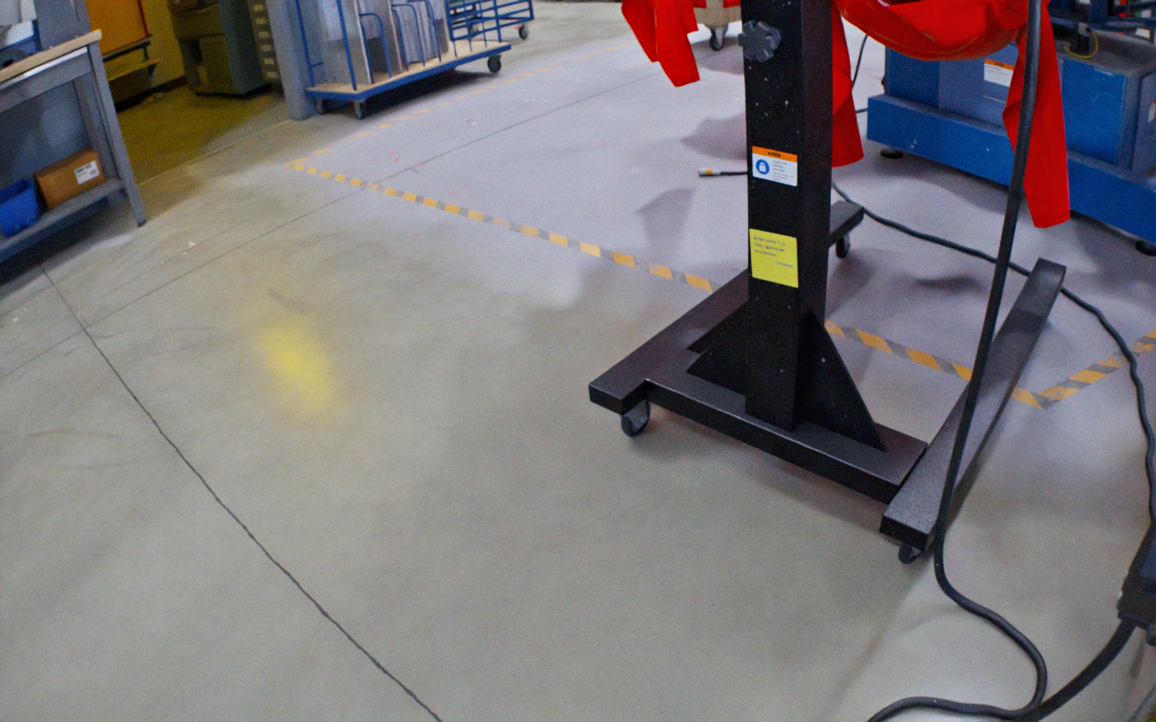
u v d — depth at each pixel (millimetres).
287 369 1852
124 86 5827
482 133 3315
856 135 1667
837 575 1153
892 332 1703
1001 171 2248
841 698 963
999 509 1203
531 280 2093
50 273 2719
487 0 4907
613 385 1398
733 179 2564
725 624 1108
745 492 1341
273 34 3844
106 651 1125
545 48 4864
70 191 2895
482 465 1482
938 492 1070
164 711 1023
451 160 3045
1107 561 1048
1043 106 1244
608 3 6494
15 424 1776
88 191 2943
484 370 1755
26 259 2943
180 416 1727
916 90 2505
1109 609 968
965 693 921
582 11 6191
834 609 1098
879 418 1458
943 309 1760
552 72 4207
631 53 4463
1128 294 1720
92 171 2948
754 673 1025
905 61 2486
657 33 2132
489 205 2582
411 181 2891
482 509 1380
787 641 1063
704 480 1381
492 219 2476
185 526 1398
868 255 2025
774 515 1285
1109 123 1906
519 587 1218
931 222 2168
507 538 1314
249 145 3796
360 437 1594
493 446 1527
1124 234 2011
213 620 1190
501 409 1626
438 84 4302
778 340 1149
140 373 1924
